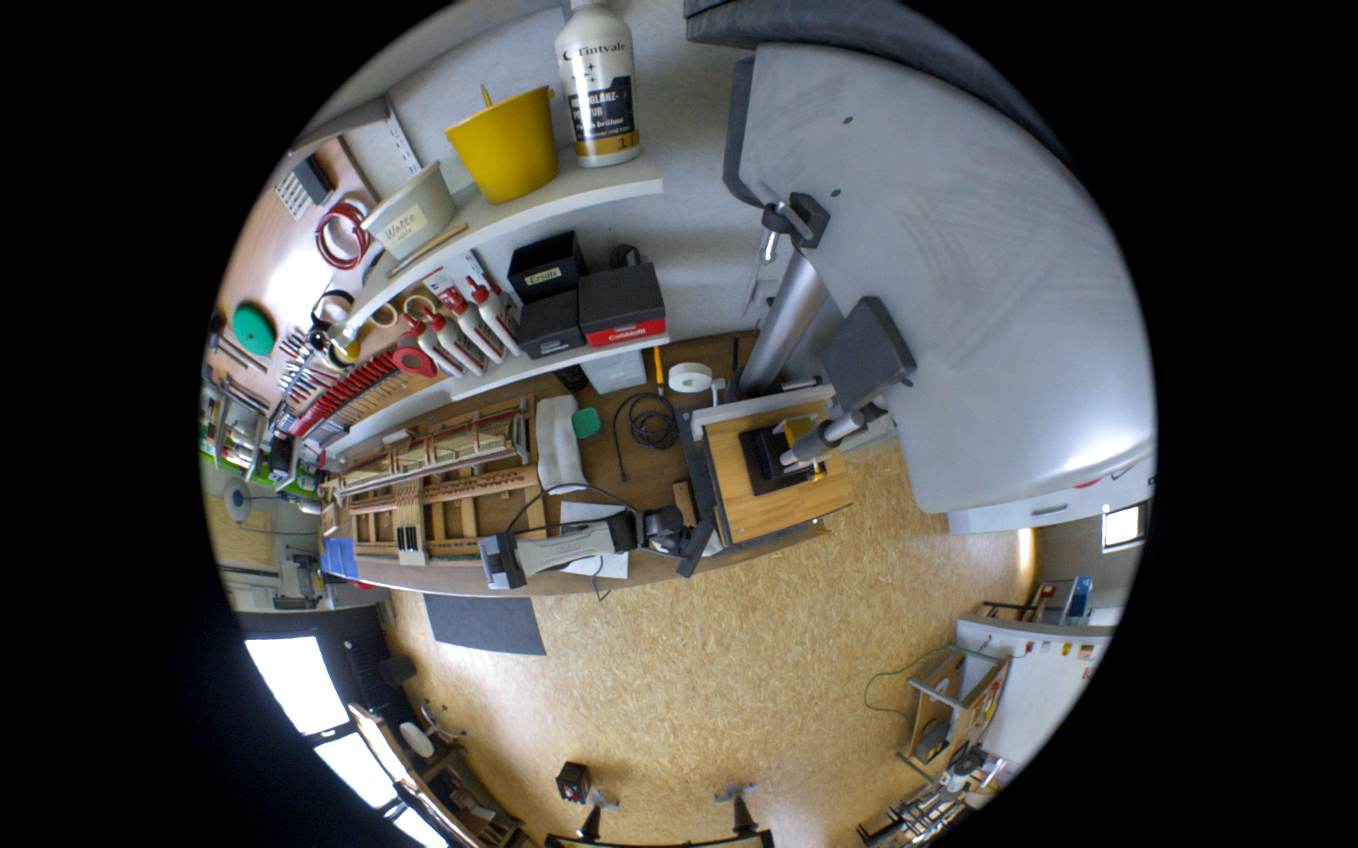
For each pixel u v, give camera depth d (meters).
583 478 0.773
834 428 0.168
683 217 0.495
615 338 0.476
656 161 0.353
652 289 0.439
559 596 1.479
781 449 0.434
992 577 1.337
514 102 0.098
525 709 1.161
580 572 0.723
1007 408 0.052
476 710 1.080
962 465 0.079
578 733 1.127
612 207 0.435
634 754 1.080
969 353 0.067
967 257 0.051
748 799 0.800
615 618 1.450
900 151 0.051
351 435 0.755
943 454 0.090
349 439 0.773
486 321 0.373
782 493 0.464
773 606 1.471
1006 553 1.388
